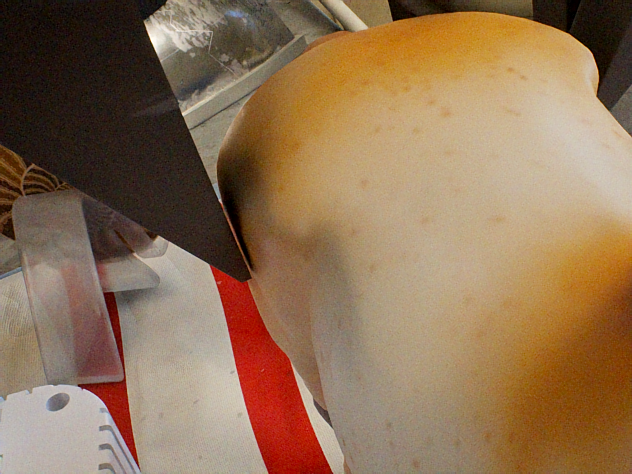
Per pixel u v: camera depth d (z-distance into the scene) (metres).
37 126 0.094
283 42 0.442
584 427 0.077
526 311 0.089
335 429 0.113
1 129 0.091
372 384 0.100
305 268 0.115
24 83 0.088
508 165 0.102
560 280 0.089
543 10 0.144
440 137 0.107
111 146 0.101
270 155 0.117
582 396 0.079
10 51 0.084
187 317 0.300
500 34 0.118
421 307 0.097
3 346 0.310
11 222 0.296
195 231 0.123
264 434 0.254
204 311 0.300
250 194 0.119
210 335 0.291
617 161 0.106
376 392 0.100
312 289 0.115
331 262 0.108
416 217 0.102
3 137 0.093
